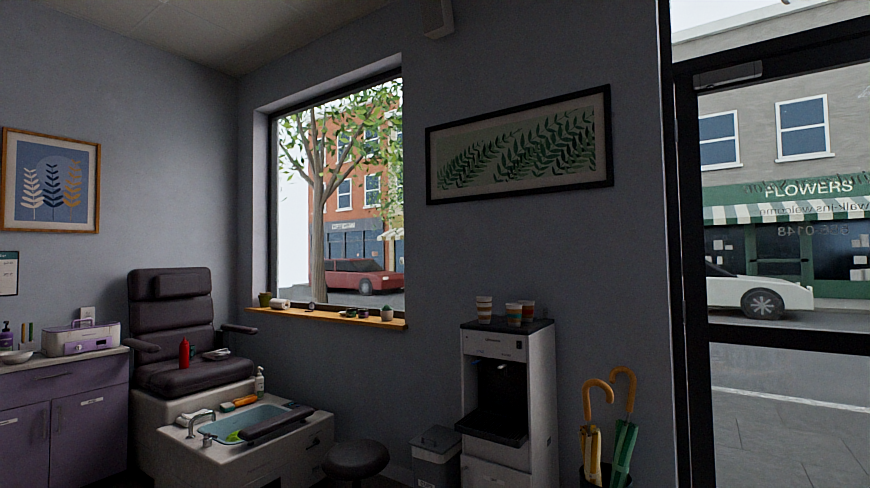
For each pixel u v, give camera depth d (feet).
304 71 9.851
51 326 8.090
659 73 5.555
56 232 8.208
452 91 7.349
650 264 5.435
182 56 10.317
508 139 6.640
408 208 7.860
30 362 6.894
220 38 9.524
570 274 6.040
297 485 7.147
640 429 5.446
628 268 5.588
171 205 10.014
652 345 5.393
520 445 4.851
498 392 5.769
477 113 7.036
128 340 8.273
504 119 6.693
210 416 7.760
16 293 7.681
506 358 5.257
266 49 10.054
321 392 9.157
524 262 6.461
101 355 7.579
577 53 6.075
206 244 10.685
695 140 5.568
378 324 7.959
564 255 6.099
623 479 5.154
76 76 8.571
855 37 4.778
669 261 5.705
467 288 7.050
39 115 8.064
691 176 5.583
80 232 8.471
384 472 7.964
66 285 8.305
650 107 5.489
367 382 8.350
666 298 5.316
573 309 6.000
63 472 7.100
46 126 8.144
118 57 9.211
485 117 6.855
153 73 9.795
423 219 7.643
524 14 6.585
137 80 9.507
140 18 8.686
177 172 10.159
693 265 5.539
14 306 7.668
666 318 5.309
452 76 7.359
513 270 6.566
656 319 5.375
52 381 7.027
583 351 5.900
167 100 10.031
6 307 7.579
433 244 7.493
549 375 5.692
